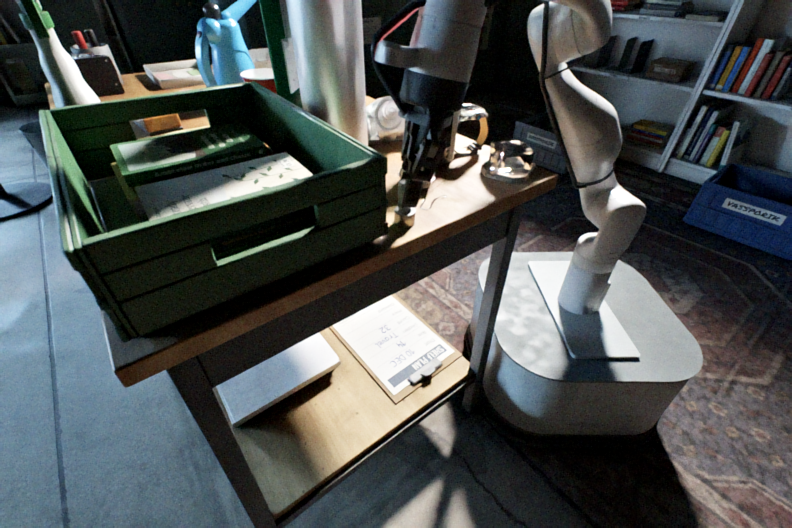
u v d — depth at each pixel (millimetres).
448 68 415
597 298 981
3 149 2615
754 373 1242
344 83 571
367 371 1002
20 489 987
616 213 822
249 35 2300
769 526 920
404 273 602
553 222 1917
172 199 430
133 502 961
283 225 453
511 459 1030
